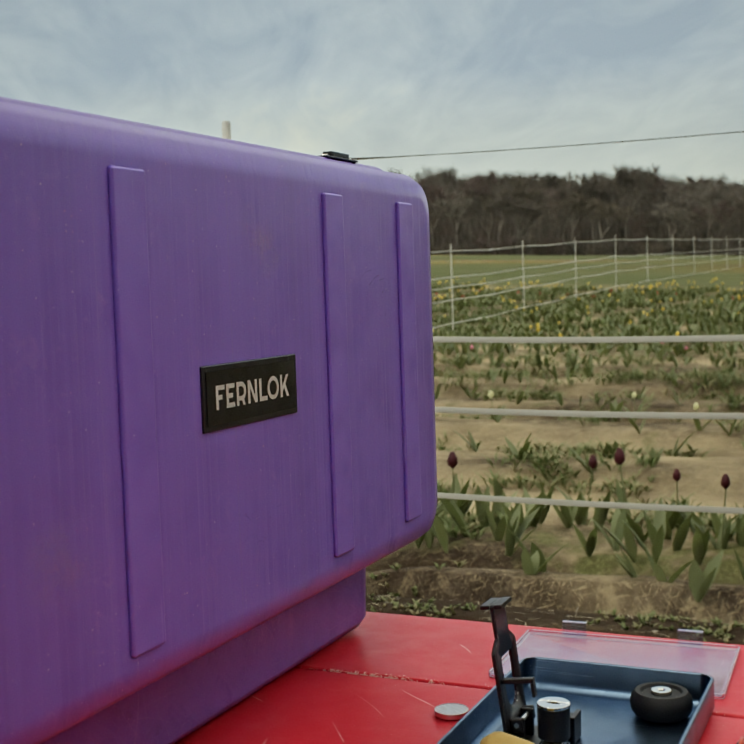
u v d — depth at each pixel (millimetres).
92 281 645
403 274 1028
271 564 823
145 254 684
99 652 650
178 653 722
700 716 833
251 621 803
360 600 1121
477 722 850
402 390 1031
